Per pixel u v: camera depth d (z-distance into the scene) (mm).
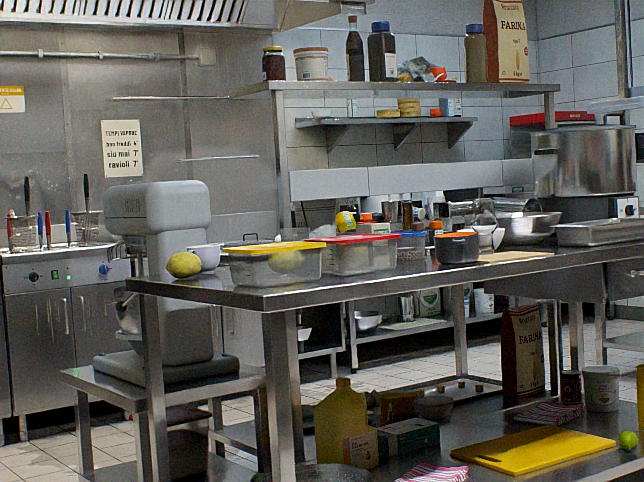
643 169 6496
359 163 6252
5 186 4948
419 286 2289
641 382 3130
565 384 3577
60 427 4593
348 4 4942
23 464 3980
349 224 3478
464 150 6782
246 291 2144
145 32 5378
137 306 3067
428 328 5749
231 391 2914
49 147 5077
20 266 4296
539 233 2904
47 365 4376
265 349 2116
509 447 2998
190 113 5548
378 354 5996
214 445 3572
